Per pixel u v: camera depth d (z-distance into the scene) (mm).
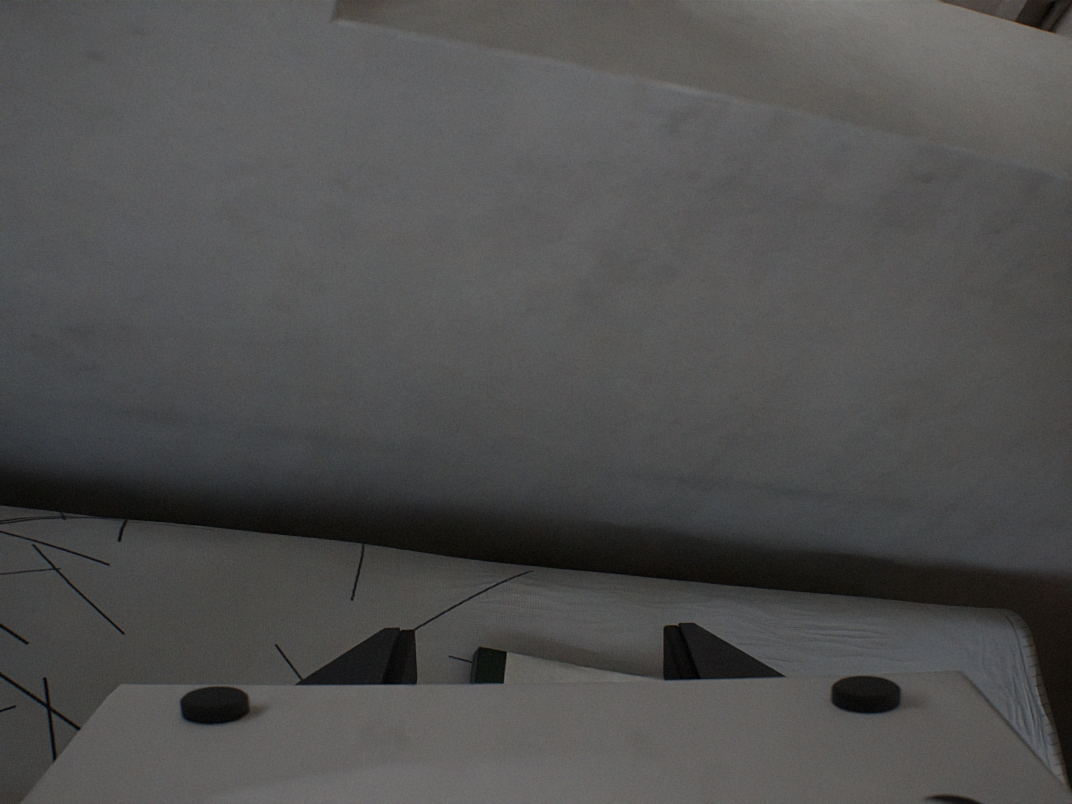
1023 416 722
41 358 639
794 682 124
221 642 622
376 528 786
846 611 745
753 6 586
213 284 602
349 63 502
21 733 561
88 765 106
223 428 695
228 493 747
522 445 721
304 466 728
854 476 764
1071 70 646
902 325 651
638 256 601
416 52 499
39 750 558
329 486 746
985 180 569
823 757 107
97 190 549
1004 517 813
